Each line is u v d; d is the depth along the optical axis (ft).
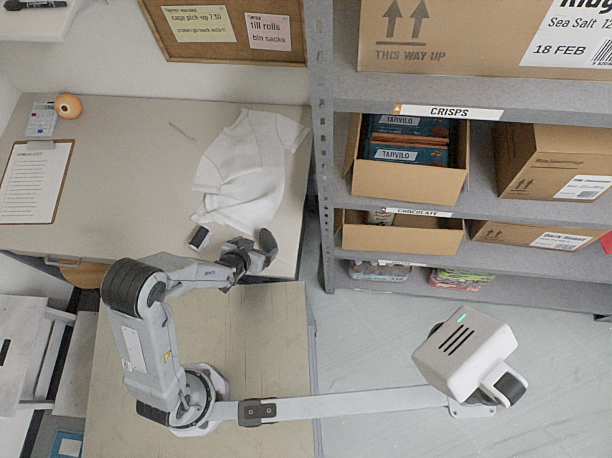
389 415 5.559
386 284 5.759
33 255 4.770
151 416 2.599
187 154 4.437
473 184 3.311
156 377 2.269
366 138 3.398
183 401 2.548
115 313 2.005
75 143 4.601
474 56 2.042
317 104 2.236
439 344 1.483
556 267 4.330
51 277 5.844
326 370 5.831
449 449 5.357
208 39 3.832
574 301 5.490
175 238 4.080
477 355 1.361
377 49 2.068
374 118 3.407
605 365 5.590
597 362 5.612
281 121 4.498
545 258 4.373
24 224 4.252
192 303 3.691
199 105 4.672
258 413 1.778
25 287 5.374
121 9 3.685
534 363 5.667
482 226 4.147
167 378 2.334
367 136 3.402
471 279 5.158
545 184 2.982
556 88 2.109
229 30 3.705
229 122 4.554
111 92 4.818
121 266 1.912
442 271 5.062
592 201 3.149
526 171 2.847
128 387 2.460
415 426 5.486
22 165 4.524
